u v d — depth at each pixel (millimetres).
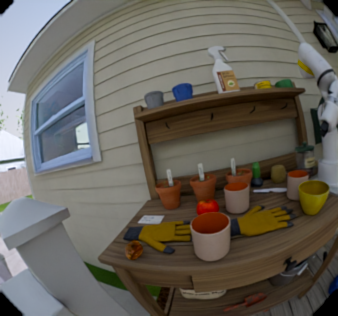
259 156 580
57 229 118
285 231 185
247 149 595
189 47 601
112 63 703
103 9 636
